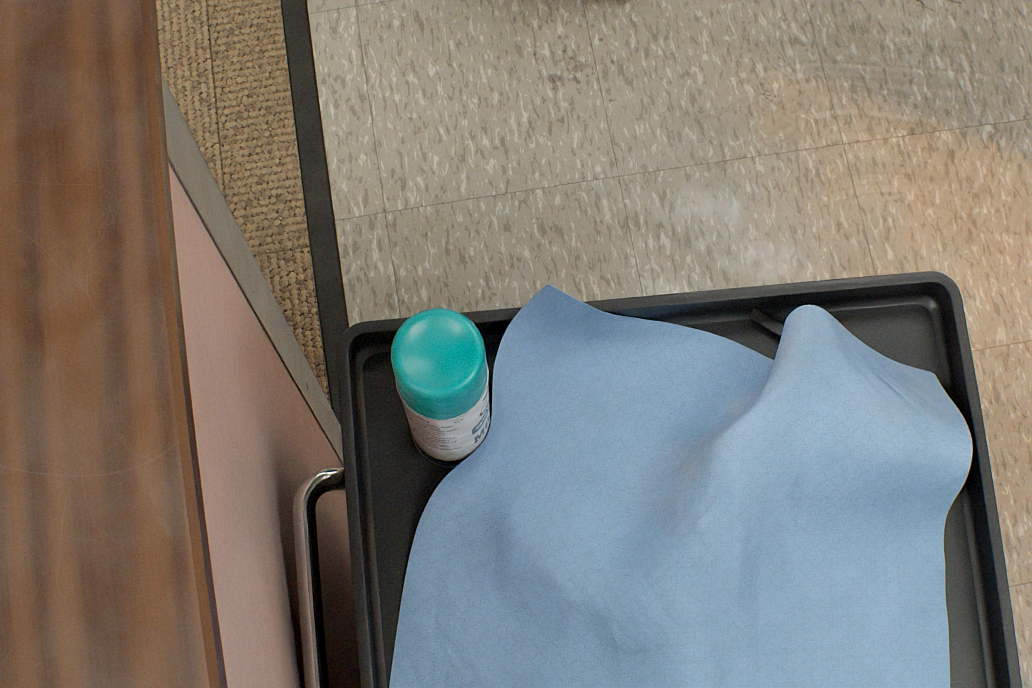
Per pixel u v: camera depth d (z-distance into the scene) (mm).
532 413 974
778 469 907
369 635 907
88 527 624
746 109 1932
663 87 1939
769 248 1878
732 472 901
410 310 1852
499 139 1917
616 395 978
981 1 1984
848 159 1914
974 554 950
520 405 972
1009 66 1956
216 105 1928
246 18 1964
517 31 1960
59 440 634
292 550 1056
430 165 1906
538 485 959
